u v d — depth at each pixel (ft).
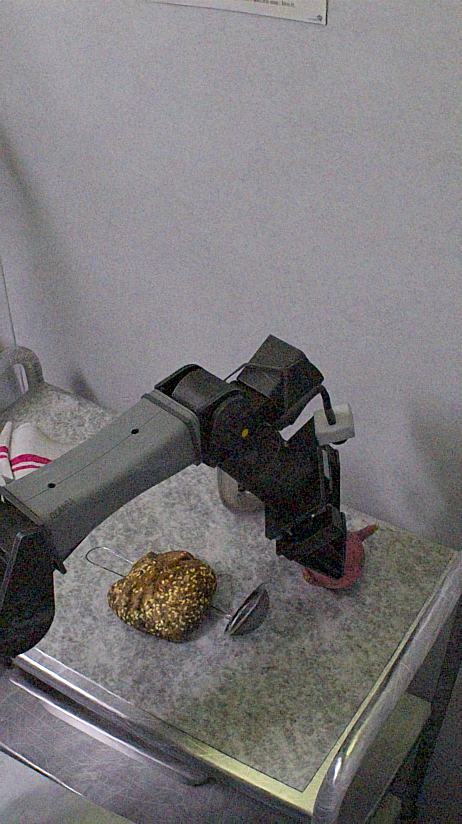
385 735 4.048
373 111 2.852
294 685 3.067
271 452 2.962
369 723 2.658
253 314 3.661
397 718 4.116
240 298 3.650
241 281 3.596
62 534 2.406
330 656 3.154
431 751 4.357
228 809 3.785
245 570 3.468
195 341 3.930
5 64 3.590
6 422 4.152
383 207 3.049
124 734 4.092
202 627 3.269
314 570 3.147
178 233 3.630
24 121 3.726
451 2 2.472
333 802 2.576
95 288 4.086
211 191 3.416
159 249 3.736
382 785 3.845
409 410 3.497
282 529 3.026
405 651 2.862
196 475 3.864
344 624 3.259
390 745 4.005
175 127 3.328
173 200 3.544
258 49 2.940
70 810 2.824
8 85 3.652
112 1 3.125
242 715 2.980
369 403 3.591
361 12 2.655
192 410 2.691
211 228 3.522
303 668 3.120
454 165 2.806
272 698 3.029
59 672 3.134
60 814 2.811
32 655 3.189
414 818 4.959
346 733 2.921
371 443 3.705
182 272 3.741
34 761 3.974
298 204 3.236
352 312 3.384
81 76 3.418
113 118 3.460
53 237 4.046
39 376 4.359
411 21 2.584
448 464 3.539
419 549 3.516
